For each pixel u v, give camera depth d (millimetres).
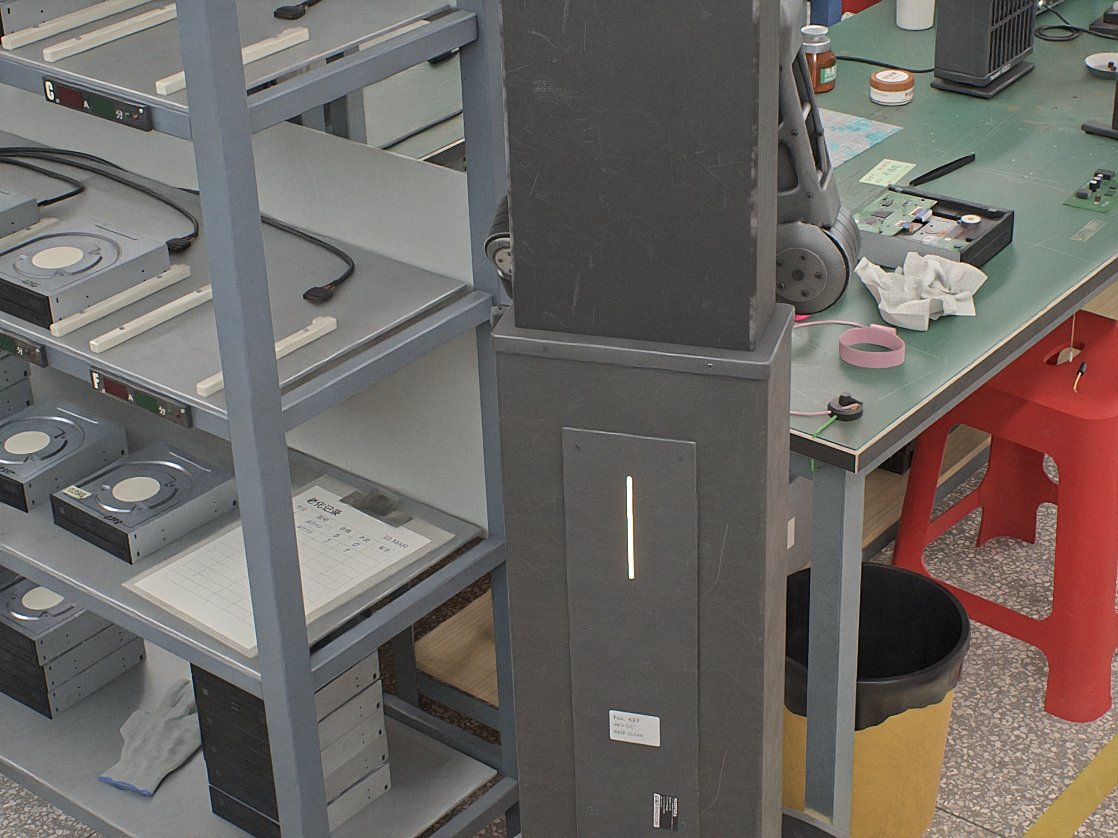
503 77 1646
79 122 2712
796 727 2660
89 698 2827
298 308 2292
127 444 2696
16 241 2460
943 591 2726
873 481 3205
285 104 1988
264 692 2252
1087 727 2953
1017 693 3027
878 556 3353
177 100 1954
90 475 2549
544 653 1888
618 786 1934
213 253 1997
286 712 2240
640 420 1741
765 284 1709
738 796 1902
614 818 1954
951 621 2701
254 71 2016
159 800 2635
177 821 2598
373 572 2407
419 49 2113
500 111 2227
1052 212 2664
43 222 2493
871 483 3200
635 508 1782
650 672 1861
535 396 1760
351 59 2054
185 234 2478
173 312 2280
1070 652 2933
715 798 1911
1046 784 2848
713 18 1572
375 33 2103
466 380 2429
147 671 2877
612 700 1888
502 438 1790
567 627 1866
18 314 2292
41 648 2744
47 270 2304
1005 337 2373
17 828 2844
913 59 3174
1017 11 3027
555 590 1850
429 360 2457
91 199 2581
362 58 2055
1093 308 3690
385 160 2367
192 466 2559
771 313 1750
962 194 2724
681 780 1909
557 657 1886
